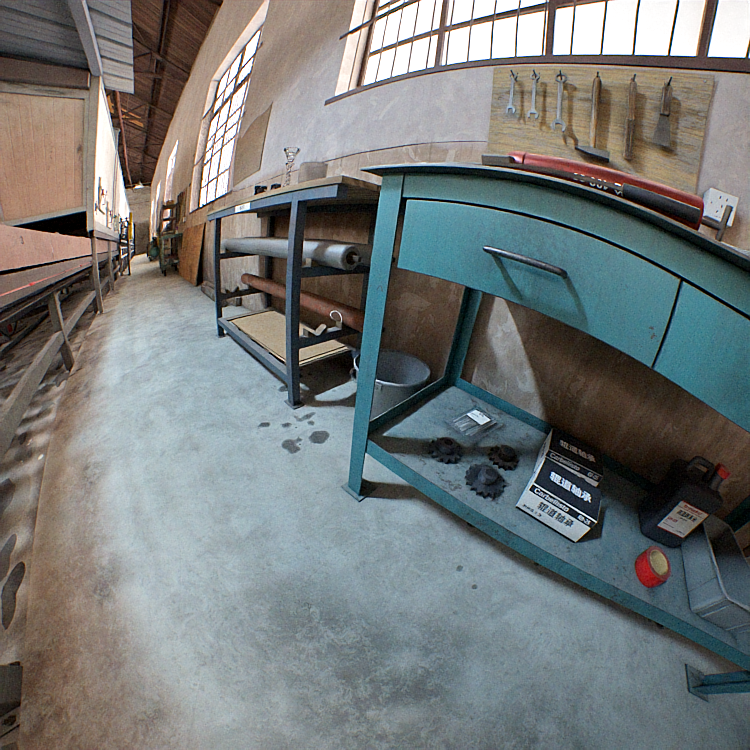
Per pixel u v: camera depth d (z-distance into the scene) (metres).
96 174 1.184
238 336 1.380
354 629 0.432
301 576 0.539
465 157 0.722
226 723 0.159
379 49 0.718
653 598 0.246
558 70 0.314
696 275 0.142
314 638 0.396
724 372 0.136
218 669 0.259
